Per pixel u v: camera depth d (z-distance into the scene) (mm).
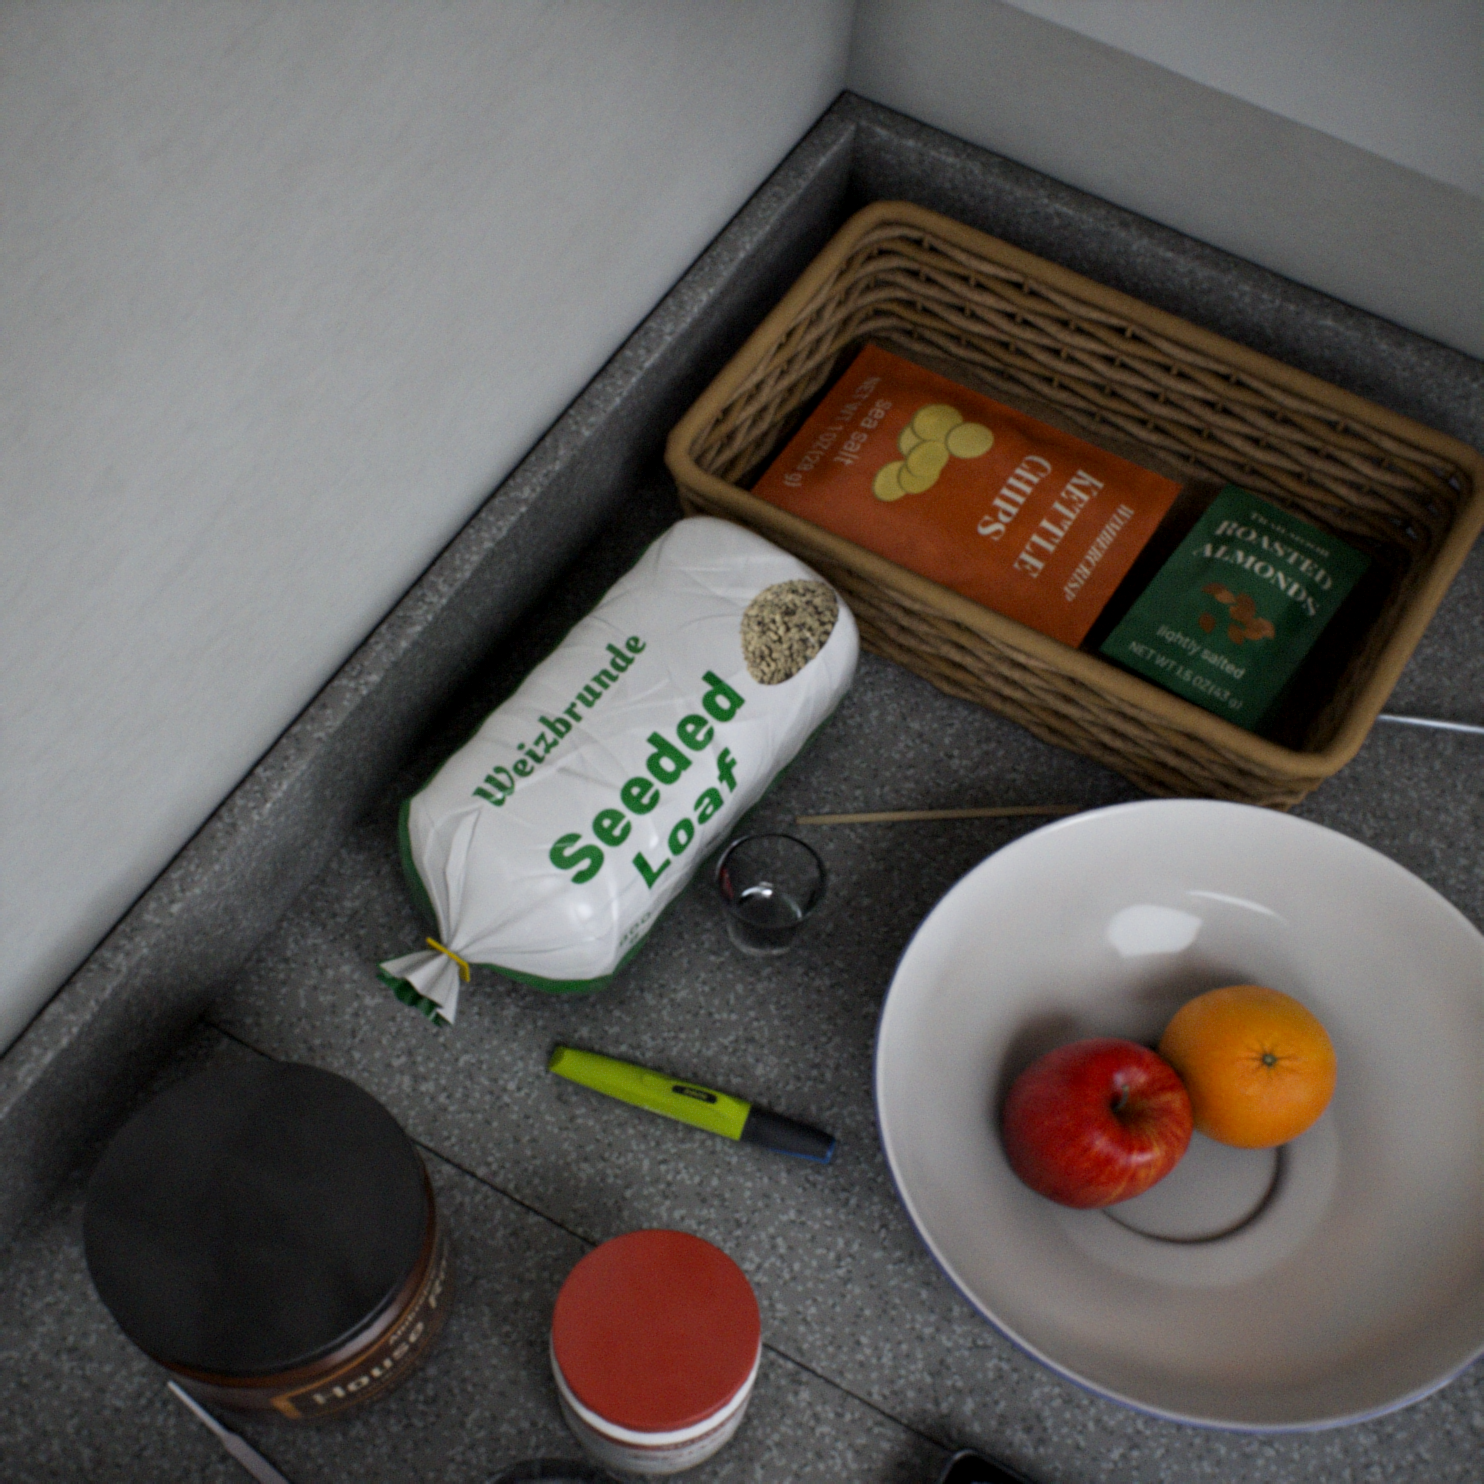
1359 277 1026
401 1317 763
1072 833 899
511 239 841
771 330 1019
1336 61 537
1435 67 523
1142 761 984
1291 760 908
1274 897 924
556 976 890
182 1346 724
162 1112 766
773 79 1006
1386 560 1073
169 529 721
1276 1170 908
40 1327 862
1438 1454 859
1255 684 999
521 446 968
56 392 620
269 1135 763
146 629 744
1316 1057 860
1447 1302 831
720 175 1011
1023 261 1049
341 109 677
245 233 665
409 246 768
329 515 827
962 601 943
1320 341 1049
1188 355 1039
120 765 781
